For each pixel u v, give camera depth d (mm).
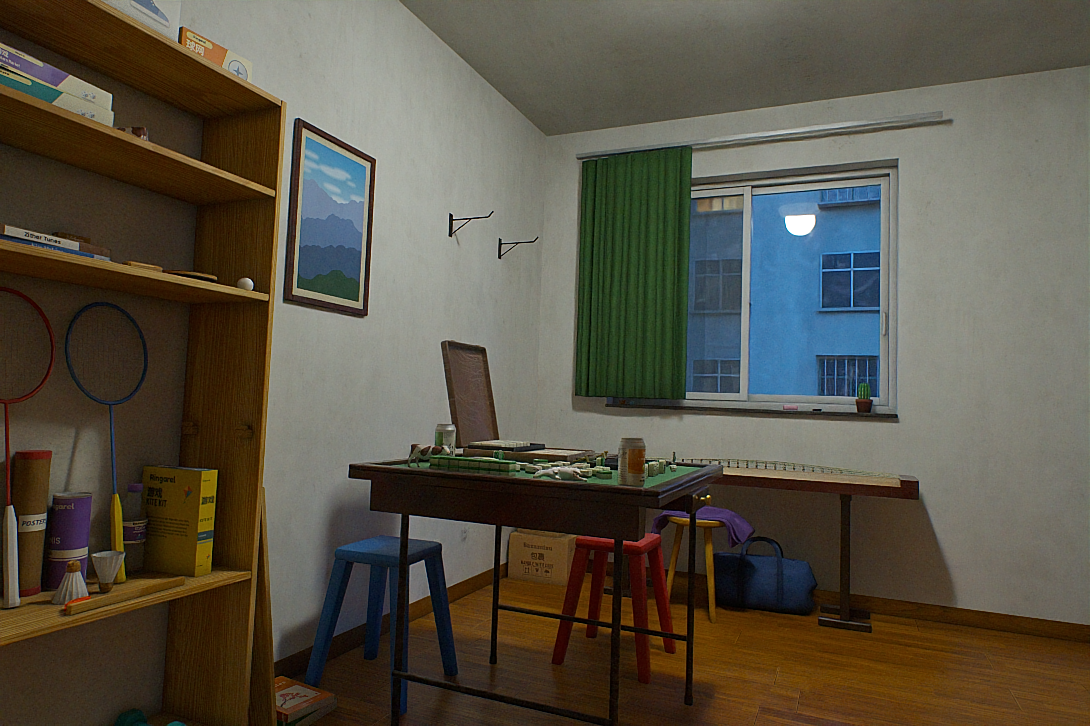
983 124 3343
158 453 1868
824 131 3559
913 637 3028
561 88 3623
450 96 3251
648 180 3887
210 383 1901
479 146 3508
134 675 1810
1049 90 3245
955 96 3400
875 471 3418
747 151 3784
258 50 2199
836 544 3463
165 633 1892
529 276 4066
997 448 3222
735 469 3401
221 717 1796
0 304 1518
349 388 2611
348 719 2065
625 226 3912
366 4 2685
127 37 1535
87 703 1699
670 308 3771
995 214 3295
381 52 2773
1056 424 3139
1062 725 2205
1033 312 3205
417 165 3009
